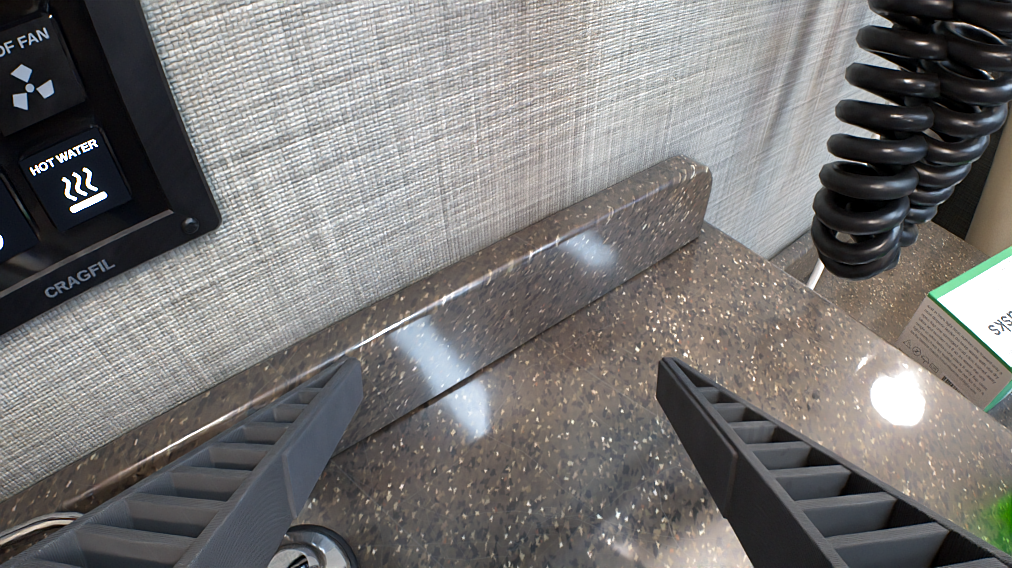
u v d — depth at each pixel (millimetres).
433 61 177
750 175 377
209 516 76
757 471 87
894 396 247
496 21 182
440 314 222
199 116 140
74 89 107
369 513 216
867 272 164
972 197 1052
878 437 231
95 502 162
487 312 241
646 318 288
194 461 91
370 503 219
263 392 189
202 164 148
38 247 123
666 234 303
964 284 428
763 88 320
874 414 240
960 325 400
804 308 290
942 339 420
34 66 99
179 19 122
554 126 230
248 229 170
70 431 163
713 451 104
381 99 173
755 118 335
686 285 305
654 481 223
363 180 187
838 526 77
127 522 76
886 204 156
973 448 222
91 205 124
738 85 300
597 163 262
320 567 186
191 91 135
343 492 222
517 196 241
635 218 273
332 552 196
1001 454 219
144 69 118
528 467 230
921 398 245
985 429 229
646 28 229
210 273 169
